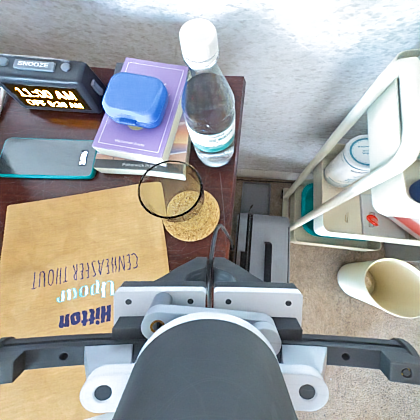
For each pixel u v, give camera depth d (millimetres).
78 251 356
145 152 344
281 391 70
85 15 473
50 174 388
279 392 69
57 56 577
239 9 424
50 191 390
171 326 85
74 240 362
